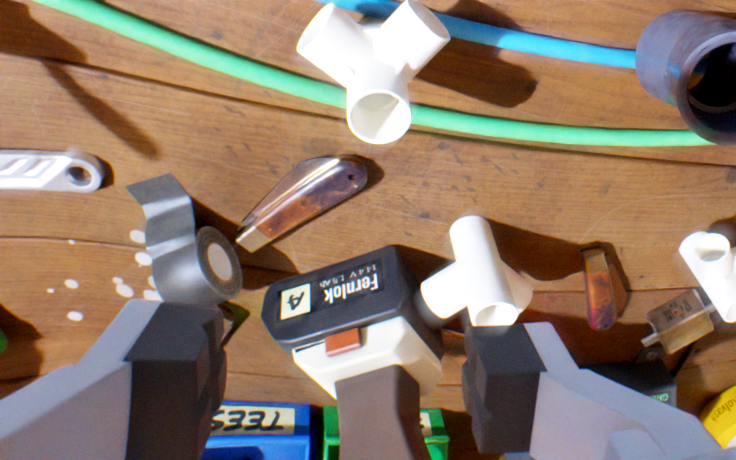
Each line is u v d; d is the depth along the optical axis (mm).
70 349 331
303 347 318
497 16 347
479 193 393
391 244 386
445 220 393
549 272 447
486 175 389
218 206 330
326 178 334
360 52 273
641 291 498
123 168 297
